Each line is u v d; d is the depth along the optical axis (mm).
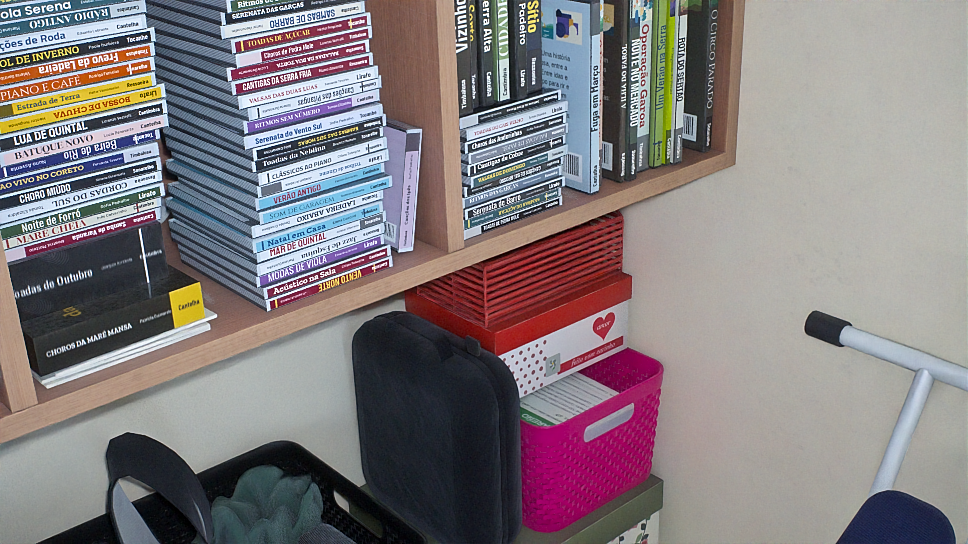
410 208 1003
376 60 1006
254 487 1263
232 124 871
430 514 1325
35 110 775
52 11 761
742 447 1372
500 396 1226
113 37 797
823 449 1279
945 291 1107
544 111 1049
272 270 908
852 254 1175
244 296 935
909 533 1067
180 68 901
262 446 1341
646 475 1454
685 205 1327
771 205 1234
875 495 1097
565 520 1367
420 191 1014
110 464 1103
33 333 800
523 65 1022
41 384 816
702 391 1395
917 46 1055
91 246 834
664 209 1354
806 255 1219
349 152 928
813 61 1143
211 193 942
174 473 1117
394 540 1223
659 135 1182
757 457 1359
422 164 1000
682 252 1353
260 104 857
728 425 1379
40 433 1166
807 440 1293
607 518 1398
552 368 1375
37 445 1168
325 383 1398
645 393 1386
